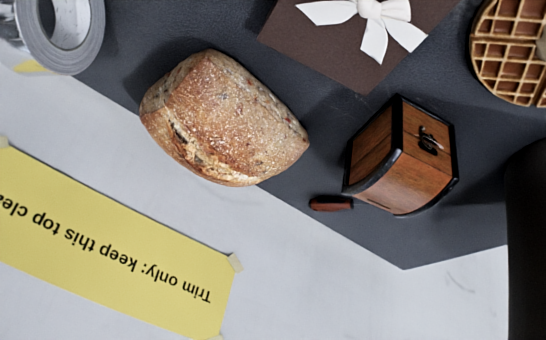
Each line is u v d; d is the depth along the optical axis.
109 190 0.573
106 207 0.556
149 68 0.499
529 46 0.348
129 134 0.626
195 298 0.593
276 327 0.669
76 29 0.400
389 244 0.773
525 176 0.454
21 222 0.474
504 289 1.301
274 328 0.666
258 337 0.640
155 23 0.437
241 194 0.727
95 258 0.521
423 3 0.332
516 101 0.407
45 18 0.454
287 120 0.477
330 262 0.807
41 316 0.453
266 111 0.451
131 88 0.538
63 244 0.500
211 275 0.625
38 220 0.489
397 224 0.703
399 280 0.931
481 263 1.246
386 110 0.470
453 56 0.398
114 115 0.620
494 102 0.435
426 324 0.939
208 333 0.584
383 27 0.358
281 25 0.382
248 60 0.460
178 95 0.427
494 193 0.575
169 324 0.552
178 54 0.471
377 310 0.844
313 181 0.642
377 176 0.429
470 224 0.658
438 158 0.433
